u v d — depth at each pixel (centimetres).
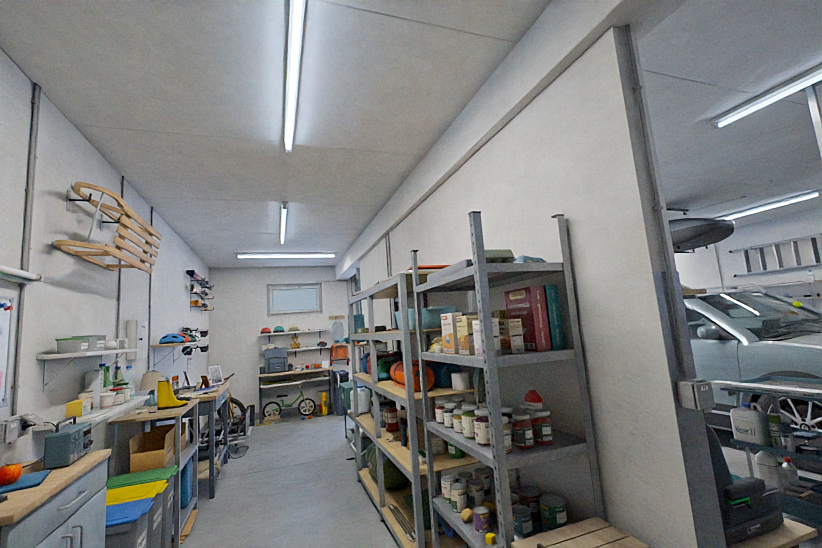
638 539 135.8
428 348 311.1
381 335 266.2
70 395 214.8
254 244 538.2
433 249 303.9
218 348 666.0
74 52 170.7
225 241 510.3
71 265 219.3
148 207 358.0
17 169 174.8
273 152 276.3
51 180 201.6
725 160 358.2
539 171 181.4
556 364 173.5
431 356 193.0
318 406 690.3
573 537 129.5
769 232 633.8
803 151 350.8
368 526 273.6
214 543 266.4
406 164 313.7
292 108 212.3
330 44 177.5
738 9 175.2
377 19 165.3
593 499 154.9
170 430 288.4
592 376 153.8
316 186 345.5
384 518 270.2
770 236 632.6
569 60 158.7
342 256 669.4
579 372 154.0
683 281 768.9
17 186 174.5
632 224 135.1
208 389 381.4
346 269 639.1
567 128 163.6
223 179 315.6
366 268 525.9
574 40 150.7
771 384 252.2
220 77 193.9
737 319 680.6
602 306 148.3
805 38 198.2
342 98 219.0
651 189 134.7
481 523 161.1
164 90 200.5
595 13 140.7
